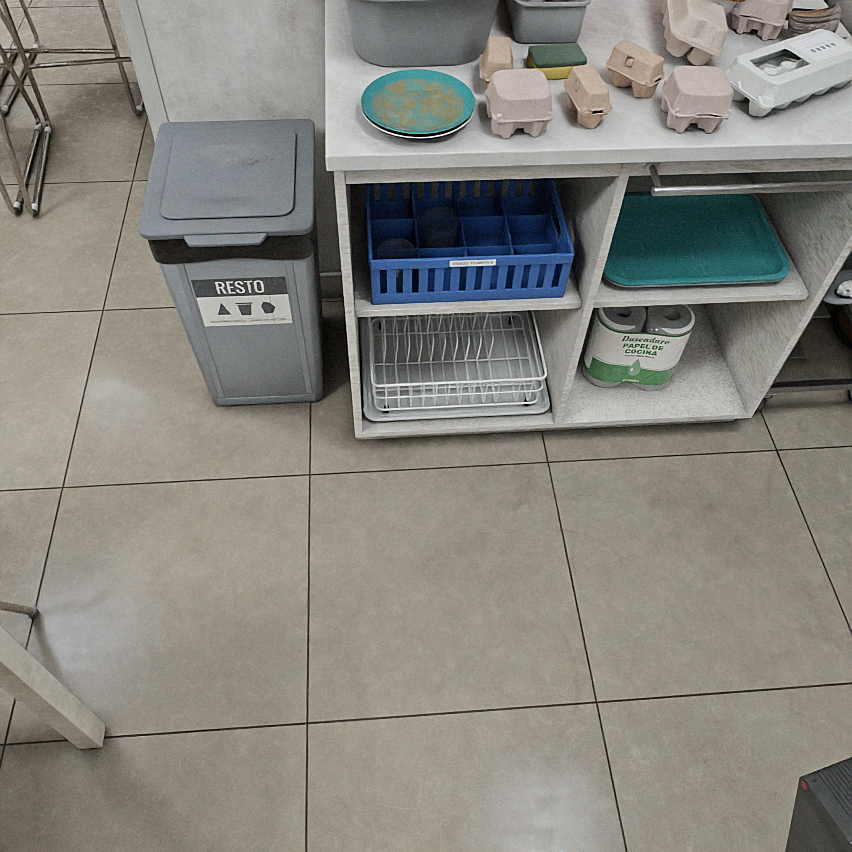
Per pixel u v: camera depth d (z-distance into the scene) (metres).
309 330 1.858
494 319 2.151
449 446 2.024
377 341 2.093
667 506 1.933
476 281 1.662
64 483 1.933
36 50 2.650
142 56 1.717
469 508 1.917
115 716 1.607
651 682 1.674
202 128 1.772
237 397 2.053
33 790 1.521
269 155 1.710
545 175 1.356
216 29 1.686
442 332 2.091
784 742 1.607
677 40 1.399
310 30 1.703
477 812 1.516
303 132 1.771
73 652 1.683
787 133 1.329
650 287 1.672
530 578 1.810
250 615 1.742
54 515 1.878
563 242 1.608
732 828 1.510
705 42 1.393
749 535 1.890
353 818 1.505
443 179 1.346
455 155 1.278
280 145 1.732
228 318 1.801
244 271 1.686
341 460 1.991
